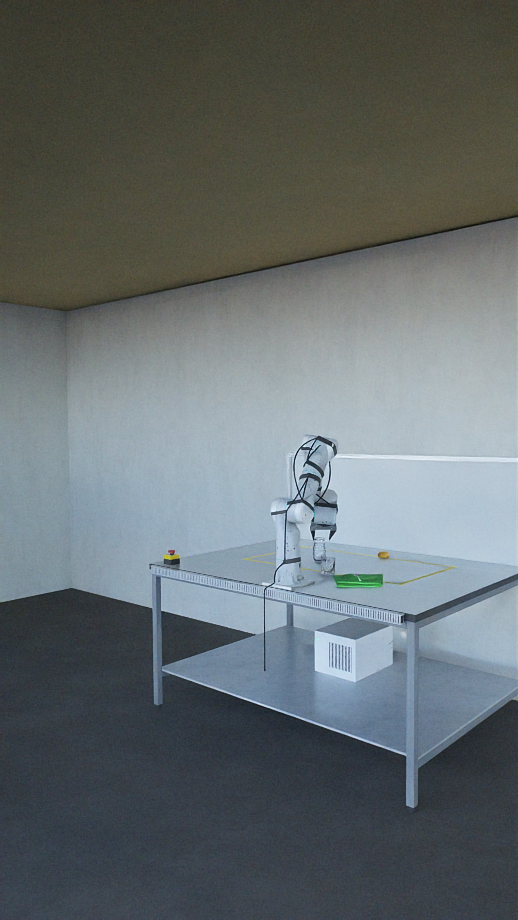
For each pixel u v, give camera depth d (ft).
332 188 11.823
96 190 11.843
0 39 7.270
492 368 13.828
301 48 7.480
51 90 8.363
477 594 11.057
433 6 6.753
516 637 13.756
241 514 18.545
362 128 9.477
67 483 23.768
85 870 8.570
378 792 10.365
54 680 15.125
